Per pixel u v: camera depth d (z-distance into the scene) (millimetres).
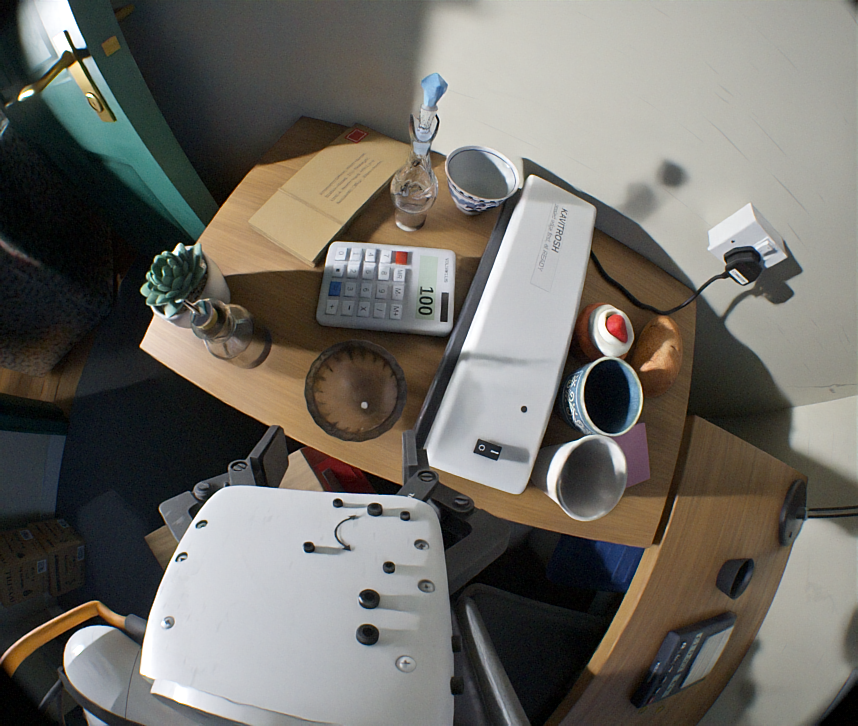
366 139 396
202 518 91
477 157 365
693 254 382
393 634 62
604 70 221
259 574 72
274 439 167
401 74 311
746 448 396
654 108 231
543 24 200
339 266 342
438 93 203
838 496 297
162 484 846
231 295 331
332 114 403
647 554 348
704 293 437
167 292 244
